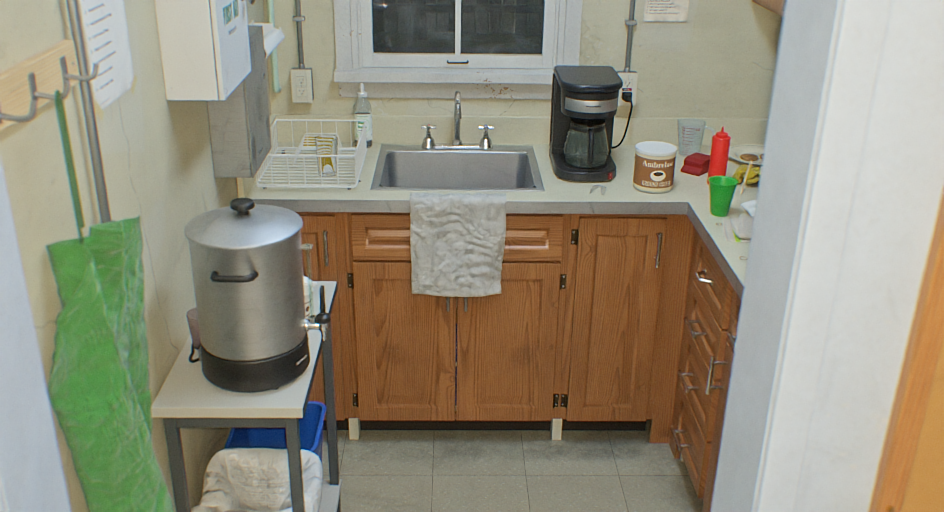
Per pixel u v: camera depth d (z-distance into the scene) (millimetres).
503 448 3164
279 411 1950
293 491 2055
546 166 3098
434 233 2816
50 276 1482
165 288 2080
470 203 2786
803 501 1144
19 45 1371
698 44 3214
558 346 3043
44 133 1457
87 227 1632
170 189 2112
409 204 2790
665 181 2856
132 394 1550
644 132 3316
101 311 1480
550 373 3060
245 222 1903
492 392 3087
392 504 2887
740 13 3174
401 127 3293
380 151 3211
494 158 3233
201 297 1930
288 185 2830
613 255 2894
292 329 1983
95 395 1509
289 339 1983
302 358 2037
